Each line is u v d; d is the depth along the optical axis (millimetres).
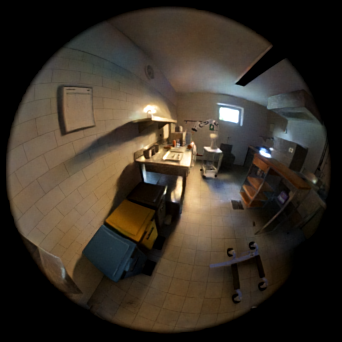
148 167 1081
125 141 815
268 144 1770
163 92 1422
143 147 1167
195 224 1119
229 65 590
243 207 1220
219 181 2020
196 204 1463
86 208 444
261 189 958
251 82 754
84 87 250
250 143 2323
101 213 581
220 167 2697
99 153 549
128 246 422
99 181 574
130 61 452
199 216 1236
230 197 1506
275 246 372
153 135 1393
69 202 318
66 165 305
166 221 1108
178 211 1356
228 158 2479
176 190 1498
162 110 1557
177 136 1662
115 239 448
